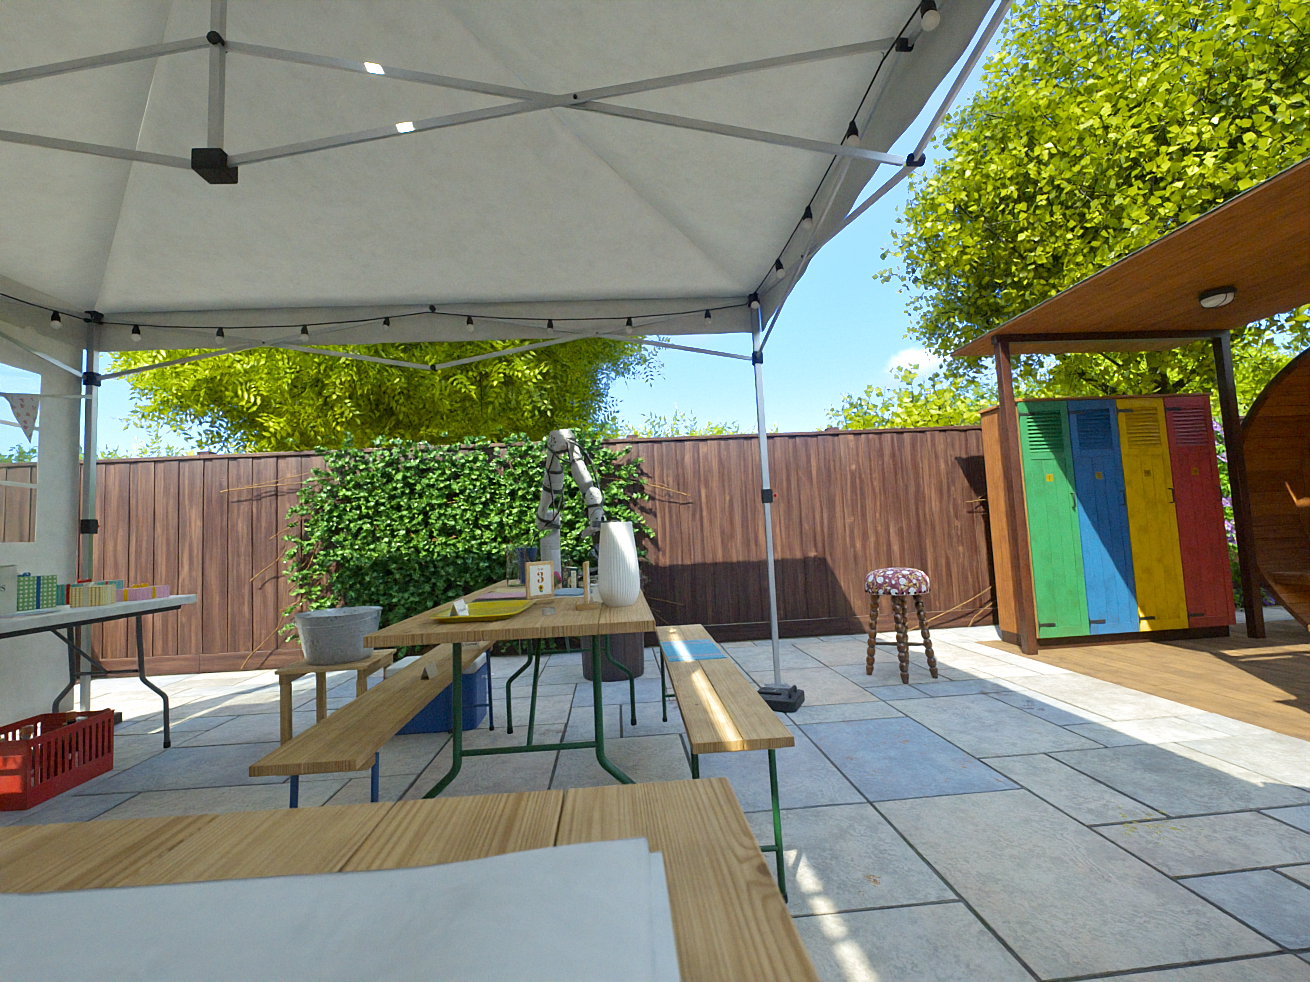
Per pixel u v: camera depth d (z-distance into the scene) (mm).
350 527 4849
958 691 3302
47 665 3181
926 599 5257
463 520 4898
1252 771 2114
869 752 2490
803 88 2076
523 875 311
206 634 4863
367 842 422
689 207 2988
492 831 431
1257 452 4490
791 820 1944
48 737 2383
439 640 1420
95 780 2562
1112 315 3939
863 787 2160
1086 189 9648
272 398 8288
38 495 3171
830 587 5213
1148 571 4233
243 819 467
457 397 9505
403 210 2955
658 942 287
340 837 431
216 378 9027
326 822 456
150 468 4931
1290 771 2086
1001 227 11797
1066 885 1521
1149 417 4443
